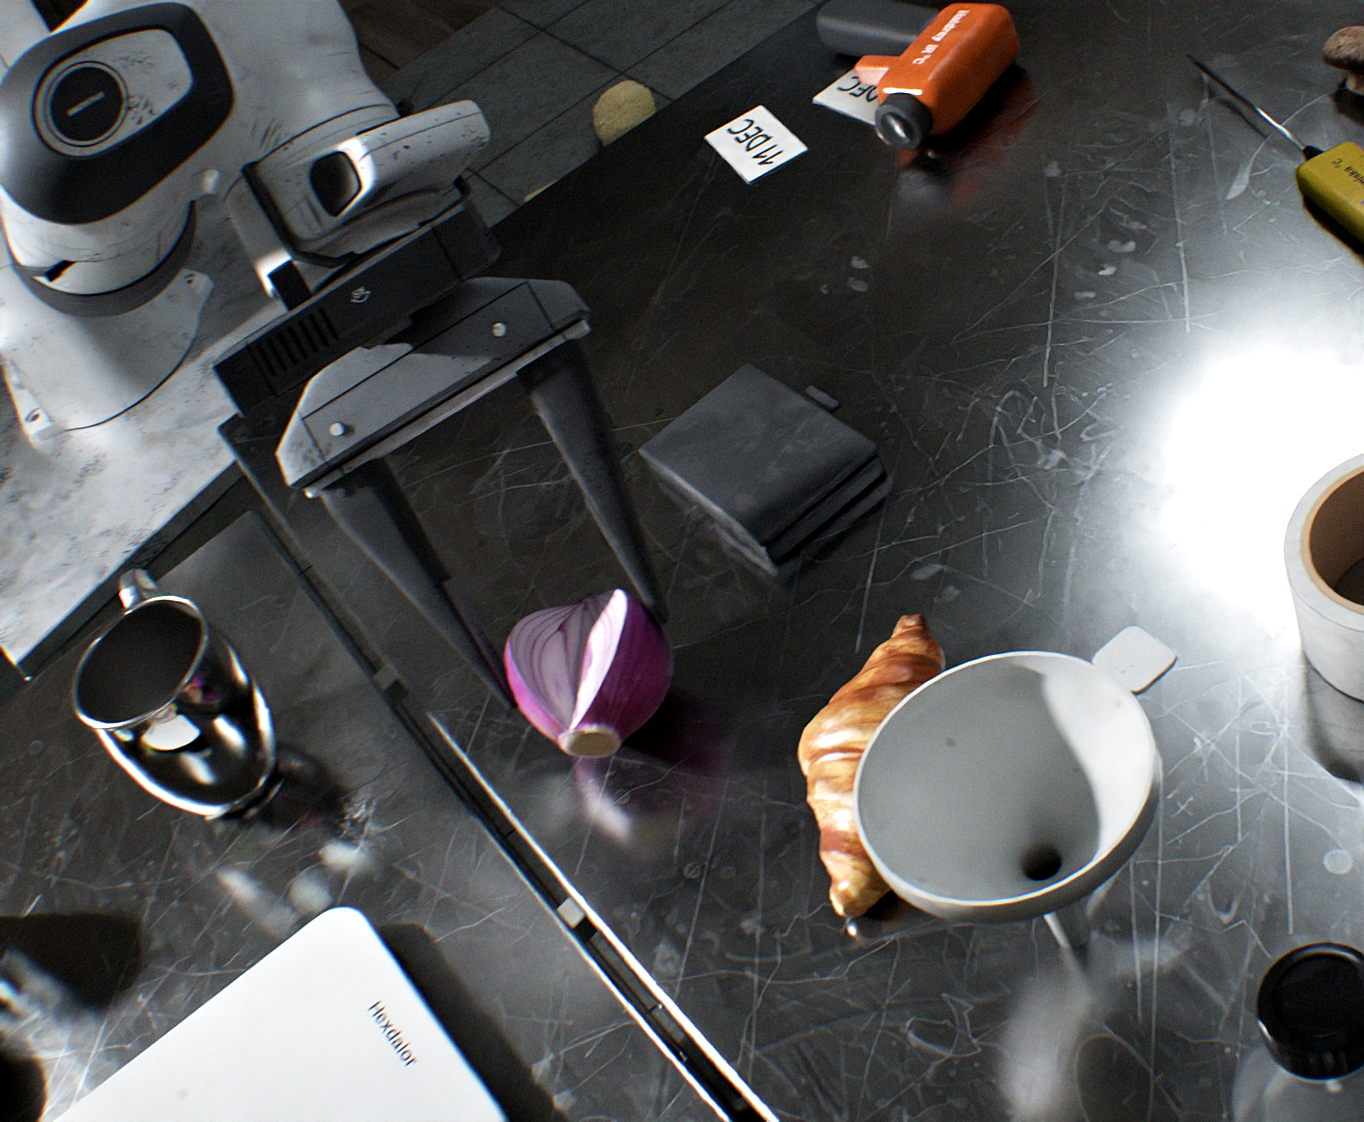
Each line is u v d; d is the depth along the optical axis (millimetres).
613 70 3019
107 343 1211
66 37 696
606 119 2776
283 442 754
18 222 711
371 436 754
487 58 3197
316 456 752
